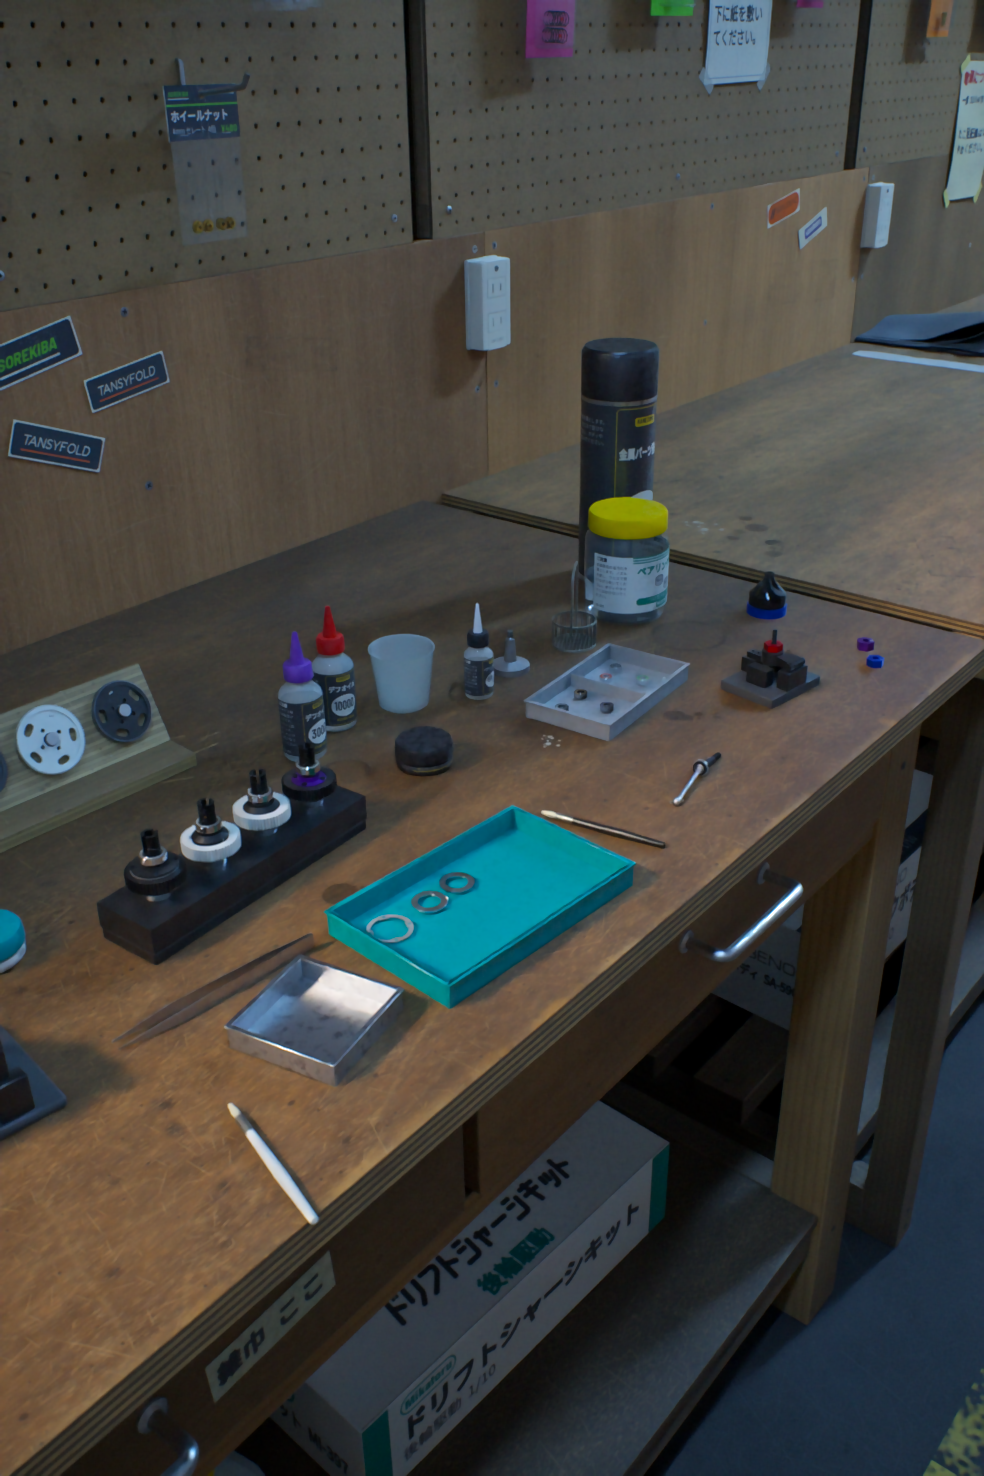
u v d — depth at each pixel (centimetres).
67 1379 48.4
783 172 179.4
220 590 118.3
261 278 115.9
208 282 111.7
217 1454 61.5
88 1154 58.2
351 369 127.5
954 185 223.4
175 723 95.2
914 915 128.2
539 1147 78.3
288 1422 109.5
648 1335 118.7
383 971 69.5
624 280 158.1
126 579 114.0
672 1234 128.8
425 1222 69.2
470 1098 62.3
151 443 111.9
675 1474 123.8
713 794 85.3
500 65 131.3
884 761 104.6
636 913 73.8
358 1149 58.3
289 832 77.3
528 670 102.2
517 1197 120.2
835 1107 123.8
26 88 94.7
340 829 79.8
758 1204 131.9
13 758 83.4
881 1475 123.5
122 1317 50.8
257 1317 59.8
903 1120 138.8
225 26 105.9
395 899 75.0
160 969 69.9
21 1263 53.1
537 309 146.9
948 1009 133.3
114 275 104.6
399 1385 103.5
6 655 106.2
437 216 130.6
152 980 69.0
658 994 83.8
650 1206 127.2
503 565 123.1
